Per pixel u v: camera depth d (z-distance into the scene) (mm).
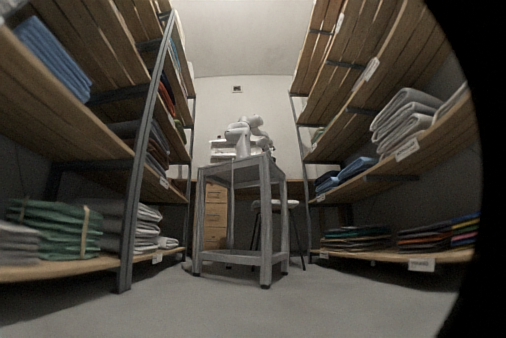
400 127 485
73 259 449
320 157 1450
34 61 256
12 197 582
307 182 1505
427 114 375
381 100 687
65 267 359
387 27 536
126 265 619
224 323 399
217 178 1233
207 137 2516
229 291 688
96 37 568
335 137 1126
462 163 291
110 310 411
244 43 2188
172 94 1205
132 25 855
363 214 1158
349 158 1379
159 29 890
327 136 1126
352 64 885
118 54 660
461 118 176
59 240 411
